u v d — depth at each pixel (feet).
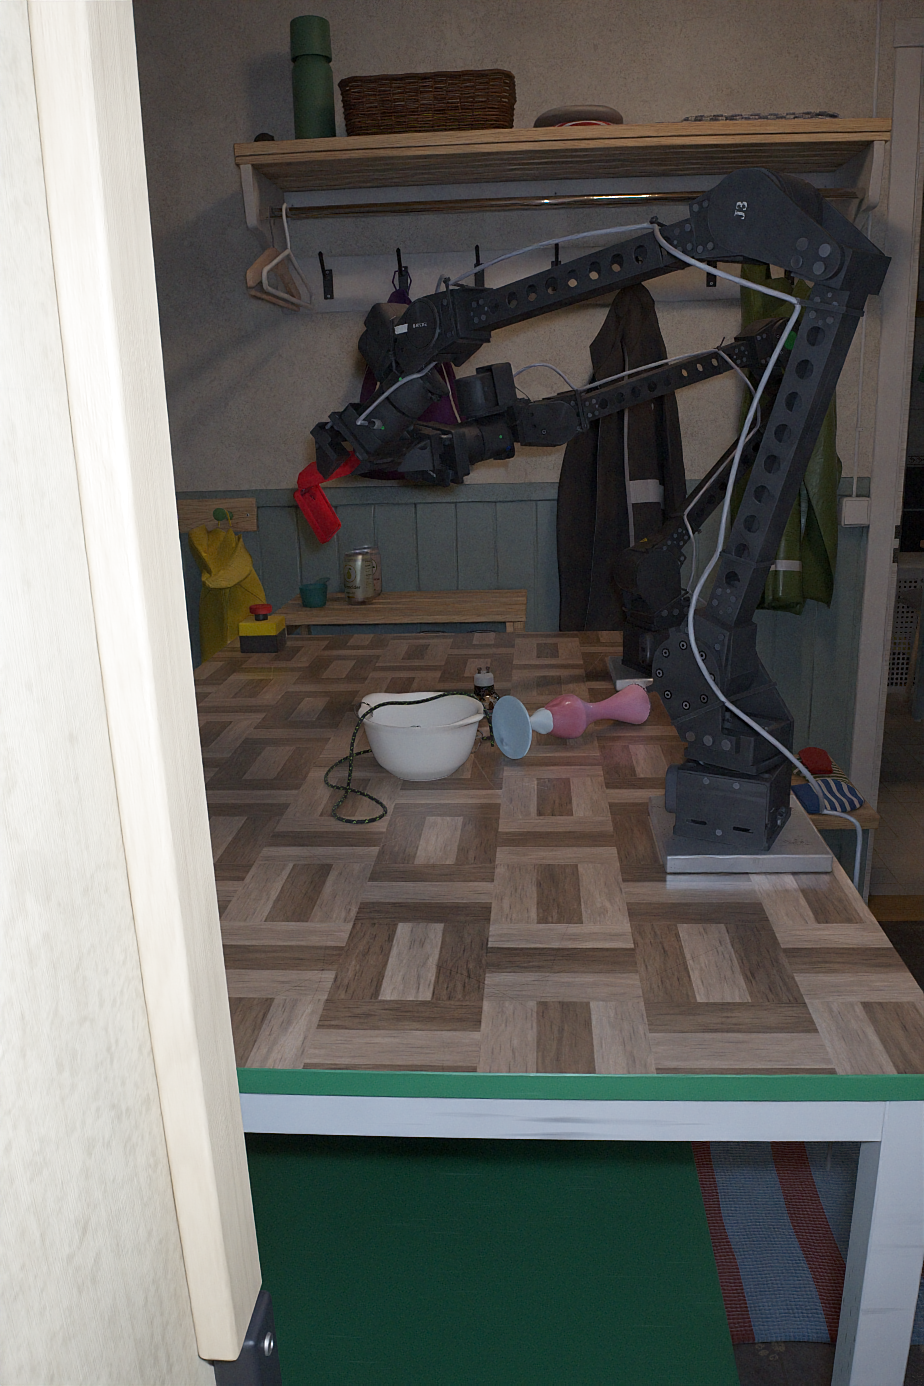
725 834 3.059
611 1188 4.703
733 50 6.916
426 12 6.971
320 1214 4.593
